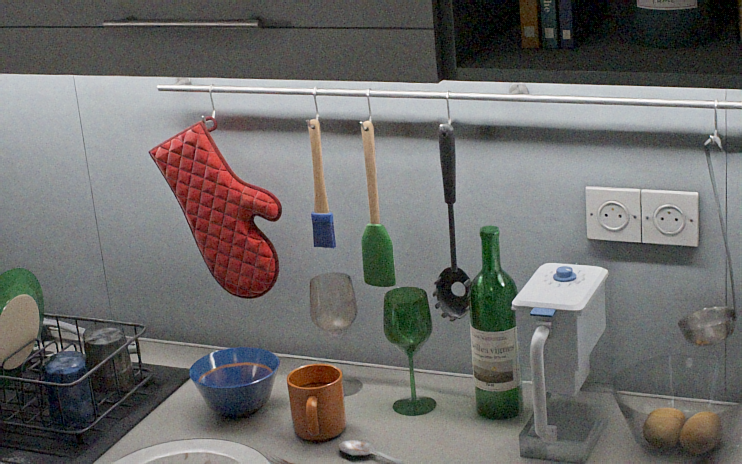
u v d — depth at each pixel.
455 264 2.191
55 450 2.225
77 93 2.448
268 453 2.151
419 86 2.184
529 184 2.168
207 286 2.482
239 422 2.253
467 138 2.183
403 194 2.262
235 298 2.466
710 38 1.839
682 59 1.770
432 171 2.227
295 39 1.881
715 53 1.785
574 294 1.988
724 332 2.021
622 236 2.127
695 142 2.039
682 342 2.158
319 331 2.420
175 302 2.523
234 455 2.115
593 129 2.095
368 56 1.847
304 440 2.179
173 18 1.945
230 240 2.336
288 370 2.414
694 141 2.039
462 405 2.242
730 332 2.028
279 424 2.235
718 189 2.050
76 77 2.437
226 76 1.943
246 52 1.918
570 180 2.139
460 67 1.824
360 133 2.254
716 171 2.042
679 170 2.064
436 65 1.813
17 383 2.467
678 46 1.825
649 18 1.829
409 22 1.807
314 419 2.111
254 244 2.320
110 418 2.313
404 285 2.320
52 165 2.526
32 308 2.382
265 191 2.290
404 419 2.215
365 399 2.290
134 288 2.549
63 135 2.492
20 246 2.624
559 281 2.034
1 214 2.615
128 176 2.466
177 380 2.400
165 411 2.310
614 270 2.161
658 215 2.091
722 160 2.032
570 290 2.003
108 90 2.420
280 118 2.303
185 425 2.258
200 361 2.305
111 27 1.946
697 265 2.104
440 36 1.819
